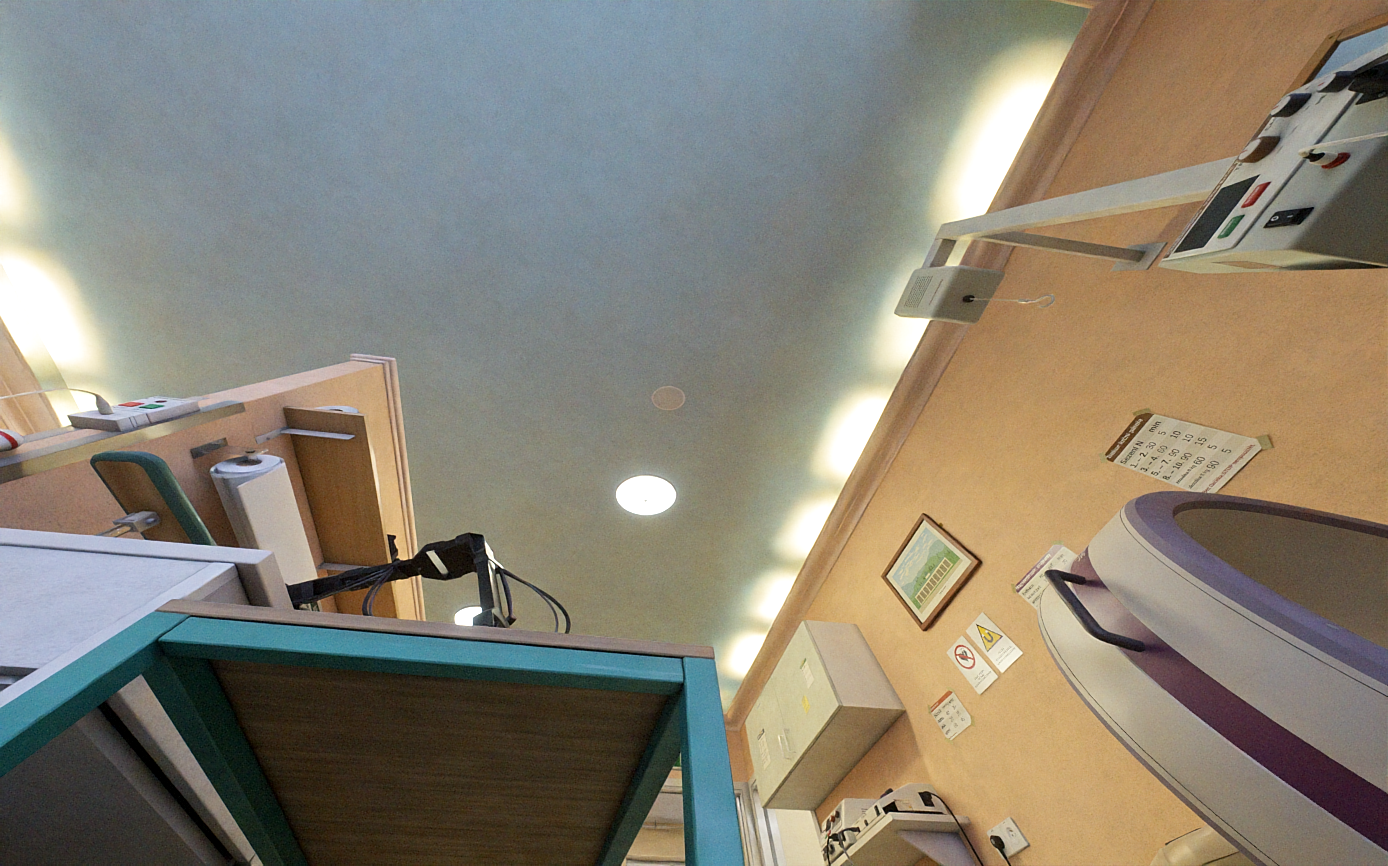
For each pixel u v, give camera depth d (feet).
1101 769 4.010
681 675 1.232
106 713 1.485
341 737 1.518
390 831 1.939
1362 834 1.205
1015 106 6.178
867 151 6.437
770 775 8.194
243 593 1.749
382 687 1.364
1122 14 5.036
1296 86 3.539
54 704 0.919
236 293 7.395
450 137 6.306
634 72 5.950
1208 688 1.519
